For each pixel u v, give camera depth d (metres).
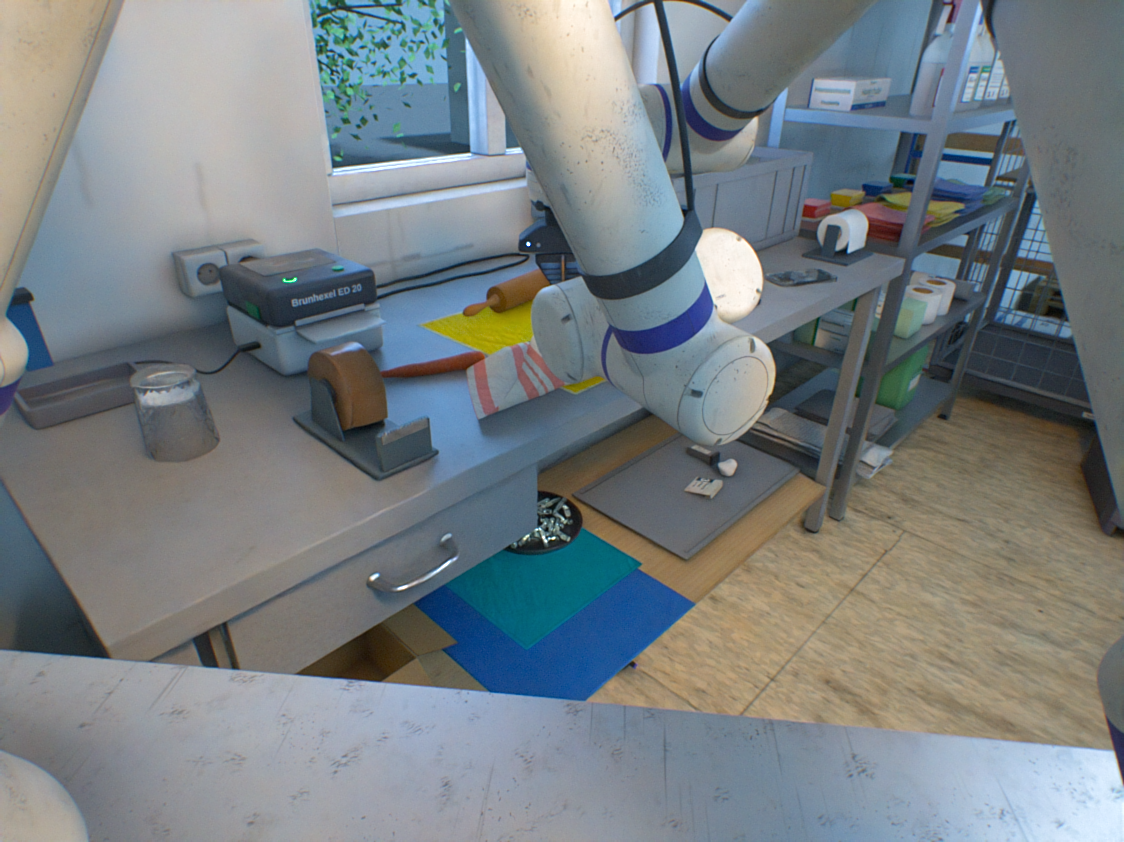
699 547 1.771
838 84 1.820
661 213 0.484
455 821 0.481
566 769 0.517
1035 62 0.246
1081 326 0.250
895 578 1.977
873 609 1.867
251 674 0.587
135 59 1.050
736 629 1.792
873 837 0.478
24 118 0.396
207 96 1.135
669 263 0.502
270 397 1.015
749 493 1.988
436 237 1.555
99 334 1.145
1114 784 0.518
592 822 0.483
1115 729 0.243
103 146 1.060
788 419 2.396
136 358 1.123
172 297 1.205
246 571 0.690
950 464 2.521
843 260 1.692
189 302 1.227
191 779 0.504
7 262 0.433
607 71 0.418
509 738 0.538
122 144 1.076
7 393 0.465
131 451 0.879
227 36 1.126
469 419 0.971
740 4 2.035
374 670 1.421
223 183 1.198
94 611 0.639
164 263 1.177
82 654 1.315
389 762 0.519
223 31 1.119
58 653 1.283
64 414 0.932
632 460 2.129
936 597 1.913
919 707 1.596
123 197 1.101
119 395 0.972
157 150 1.112
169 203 1.150
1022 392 2.685
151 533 0.738
